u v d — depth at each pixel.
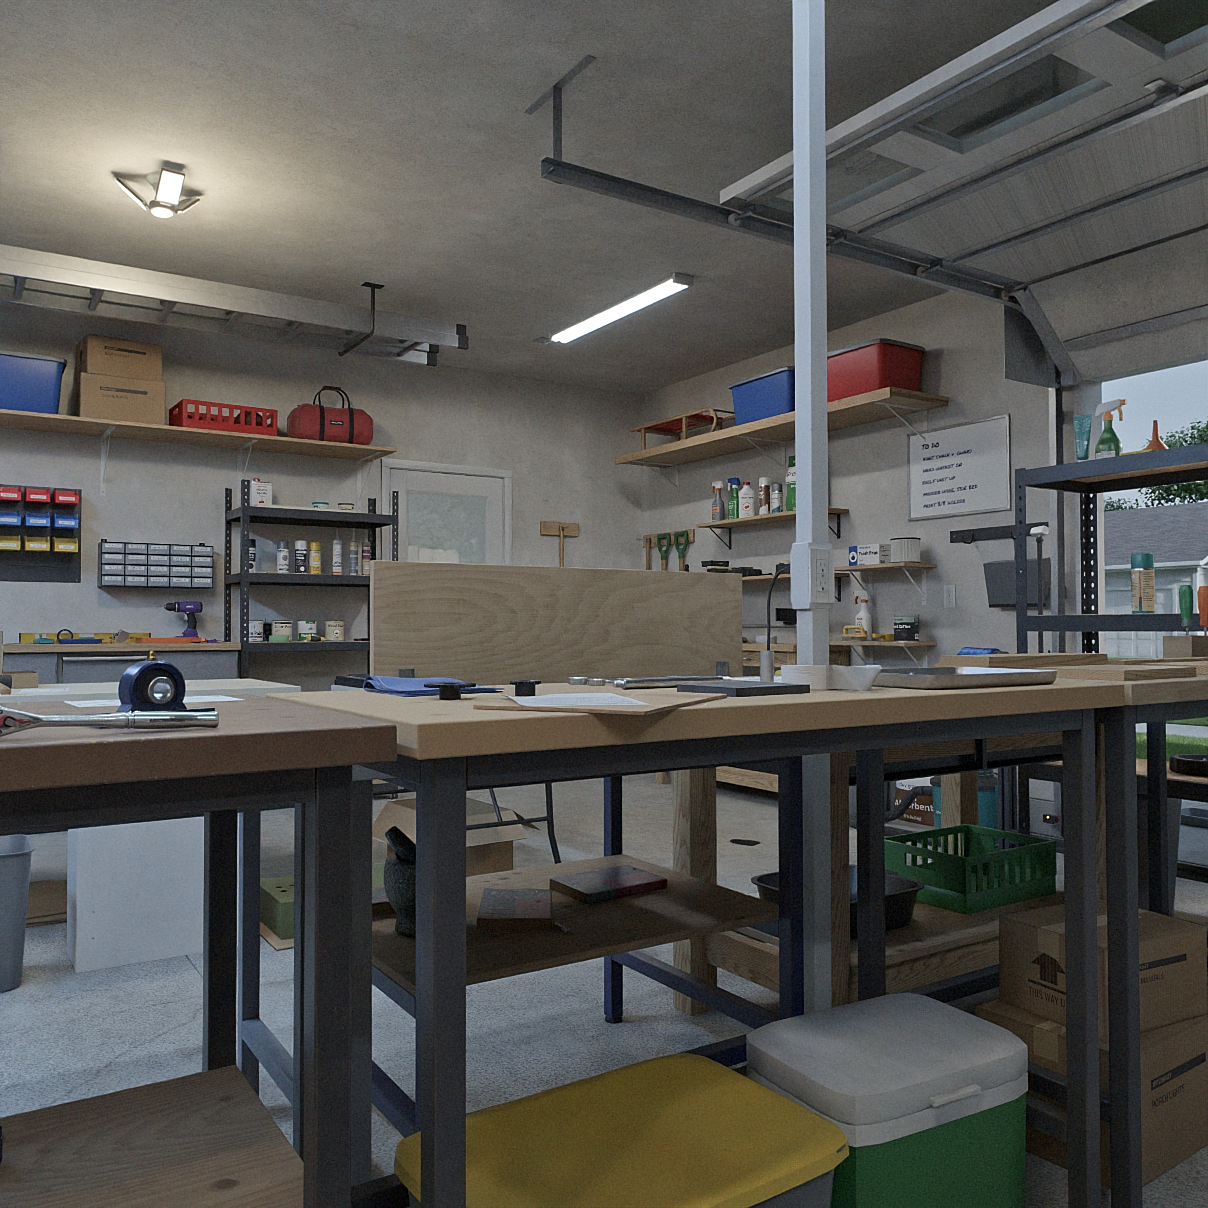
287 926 3.237
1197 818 5.067
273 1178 1.060
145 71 3.128
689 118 3.423
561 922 1.982
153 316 4.932
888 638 5.339
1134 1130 1.684
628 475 7.390
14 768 0.797
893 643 5.149
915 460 5.349
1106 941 1.888
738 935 2.564
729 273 4.918
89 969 2.964
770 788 5.653
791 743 1.286
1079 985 1.627
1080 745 1.630
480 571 1.886
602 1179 1.301
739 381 5.934
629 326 5.778
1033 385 4.784
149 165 3.762
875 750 2.009
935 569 5.243
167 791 0.886
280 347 6.045
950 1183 1.541
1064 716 1.602
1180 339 4.109
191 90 3.239
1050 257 4.020
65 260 4.387
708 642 2.176
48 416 5.004
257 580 5.545
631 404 7.418
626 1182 1.294
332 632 5.933
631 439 7.412
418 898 1.624
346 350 5.370
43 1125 1.174
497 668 1.901
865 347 5.152
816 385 2.149
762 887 2.611
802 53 2.171
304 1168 0.974
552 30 2.918
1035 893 2.838
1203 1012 1.971
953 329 5.166
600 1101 1.516
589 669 2.011
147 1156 1.105
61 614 5.389
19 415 4.957
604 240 4.497
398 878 1.868
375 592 1.775
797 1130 1.427
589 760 1.122
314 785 0.957
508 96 3.279
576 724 1.077
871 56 3.054
